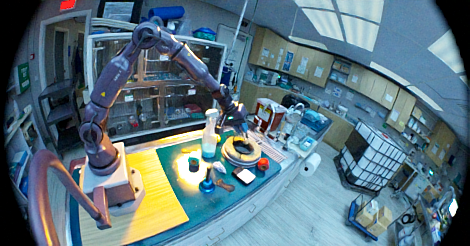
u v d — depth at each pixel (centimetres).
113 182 28.1
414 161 167.7
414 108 156.0
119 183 29.2
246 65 361.2
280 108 119.4
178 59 31.9
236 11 235.5
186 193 53.0
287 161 94.1
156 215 38.7
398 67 123.0
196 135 97.1
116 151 35.2
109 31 88.6
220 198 55.3
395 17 43.2
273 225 129.7
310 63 363.8
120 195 31.0
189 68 35.0
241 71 366.0
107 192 27.1
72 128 127.6
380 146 147.8
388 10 43.5
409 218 87.3
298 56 386.2
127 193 32.8
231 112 48.2
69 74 180.8
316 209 154.7
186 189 54.7
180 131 236.3
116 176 30.1
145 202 41.4
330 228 125.9
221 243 102.7
